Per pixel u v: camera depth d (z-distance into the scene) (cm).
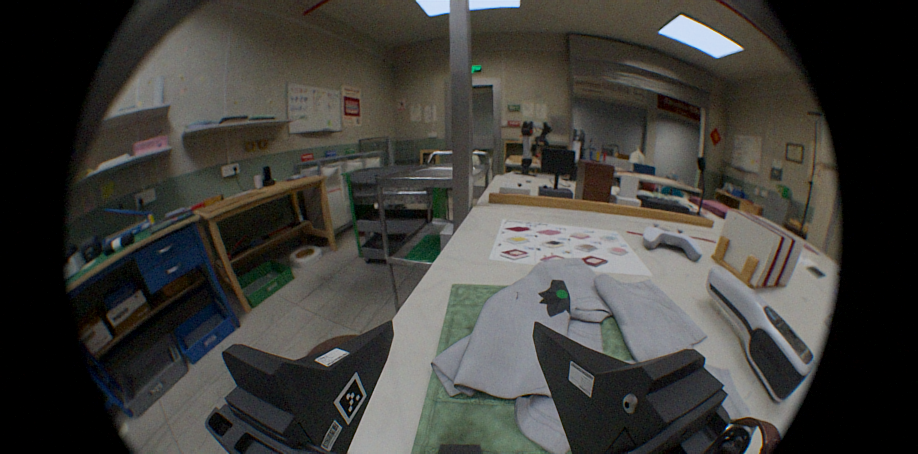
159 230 49.3
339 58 218.0
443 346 19.8
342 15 183.1
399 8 192.9
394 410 13.6
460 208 64.0
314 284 151.2
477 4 187.2
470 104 54.1
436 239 116.4
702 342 13.4
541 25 225.3
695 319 16.9
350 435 6.2
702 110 199.0
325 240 229.3
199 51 62.7
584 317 20.5
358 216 173.7
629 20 145.9
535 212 59.9
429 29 259.7
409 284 156.4
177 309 79.6
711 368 9.8
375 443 10.7
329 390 5.8
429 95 342.4
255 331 97.2
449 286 29.7
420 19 227.1
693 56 143.4
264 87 138.0
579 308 22.4
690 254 29.9
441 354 17.7
